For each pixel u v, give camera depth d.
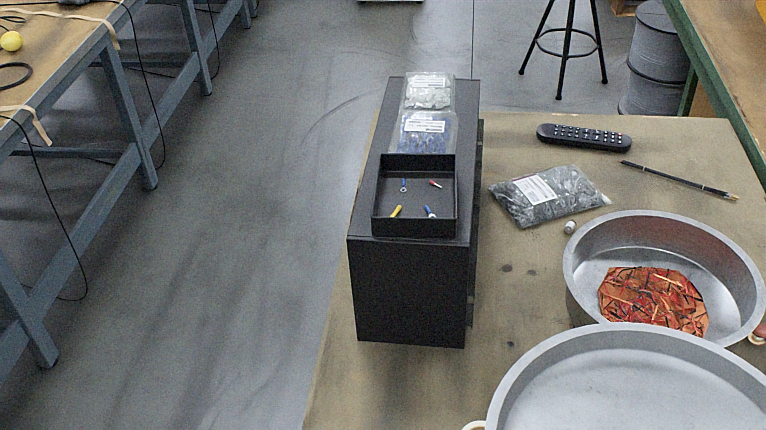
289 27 3.854
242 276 2.367
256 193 2.716
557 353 0.760
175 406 1.973
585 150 1.360
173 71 3.520
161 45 3.757
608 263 1.113
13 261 2.471
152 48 3.735
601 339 0.770
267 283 2.337
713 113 2.139
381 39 3.690
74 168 2.901
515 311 1.049
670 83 2.455
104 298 2.313
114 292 2.332
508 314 1.046
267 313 2.233
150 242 2.521
